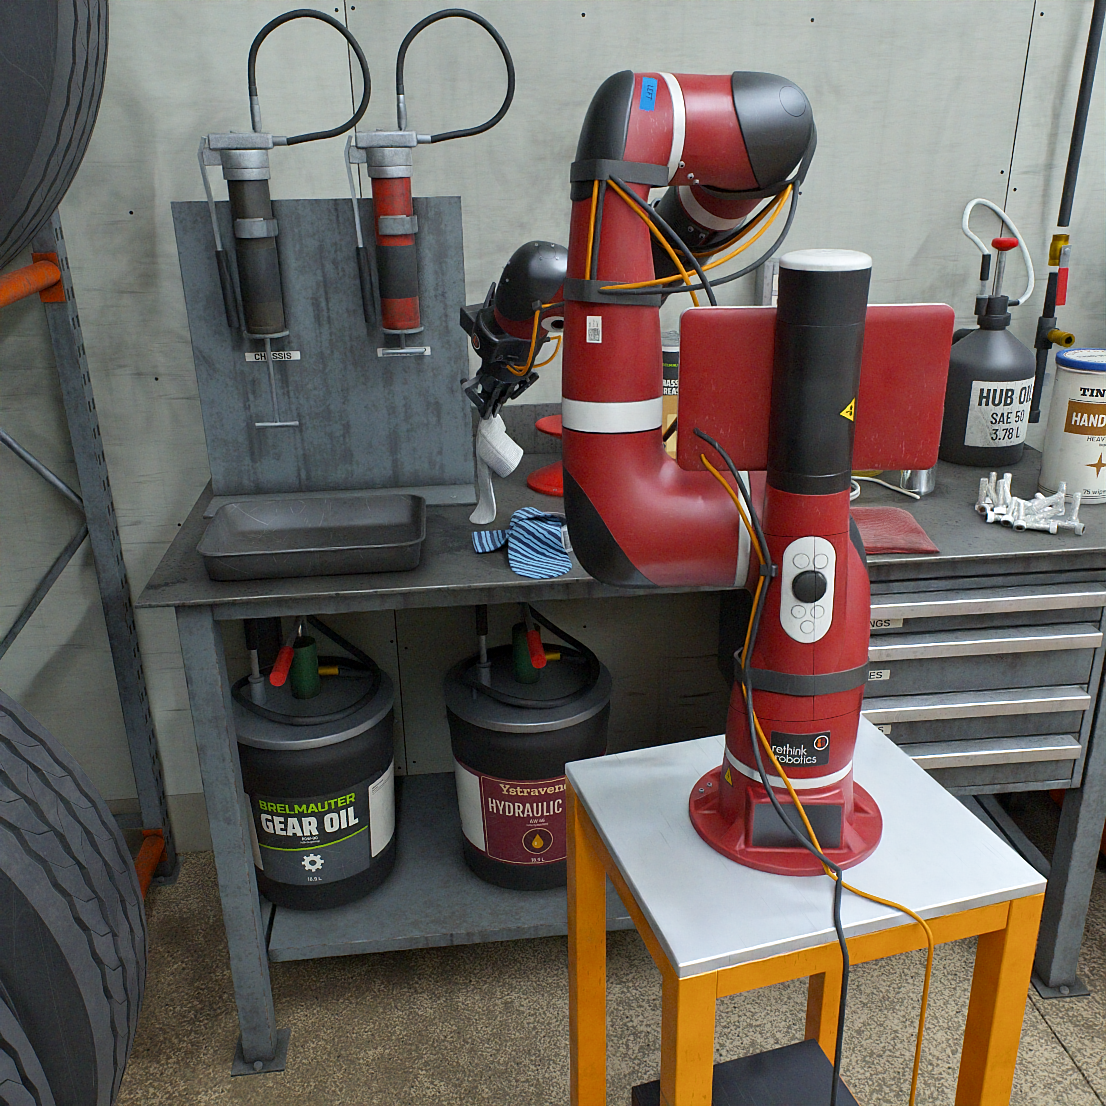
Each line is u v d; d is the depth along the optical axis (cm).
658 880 111.6
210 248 176.7
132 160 190.9
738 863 113.8
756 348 103.7
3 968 118.4
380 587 155.0
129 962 135.5
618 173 102.9
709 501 111.3
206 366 183.5
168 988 206.5
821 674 108.7
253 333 175.7
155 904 228.4
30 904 118.0
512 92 168.5
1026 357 196.1
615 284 105.8
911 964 208.8
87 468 200.9
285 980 207.6
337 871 194.8
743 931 104.5
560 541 162.4
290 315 181.9
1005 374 194.8
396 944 190.8
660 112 103.0
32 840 121.1
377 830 198.1
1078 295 218.1
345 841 193.1
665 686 241.5
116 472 210.8
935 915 108.1
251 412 187.2
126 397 205.7
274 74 188.2
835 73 197.8
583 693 192.2
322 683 198.6
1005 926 112.0
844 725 111.5
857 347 99.2
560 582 156.9
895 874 112.0
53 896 120.9
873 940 107.2
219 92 188.4
